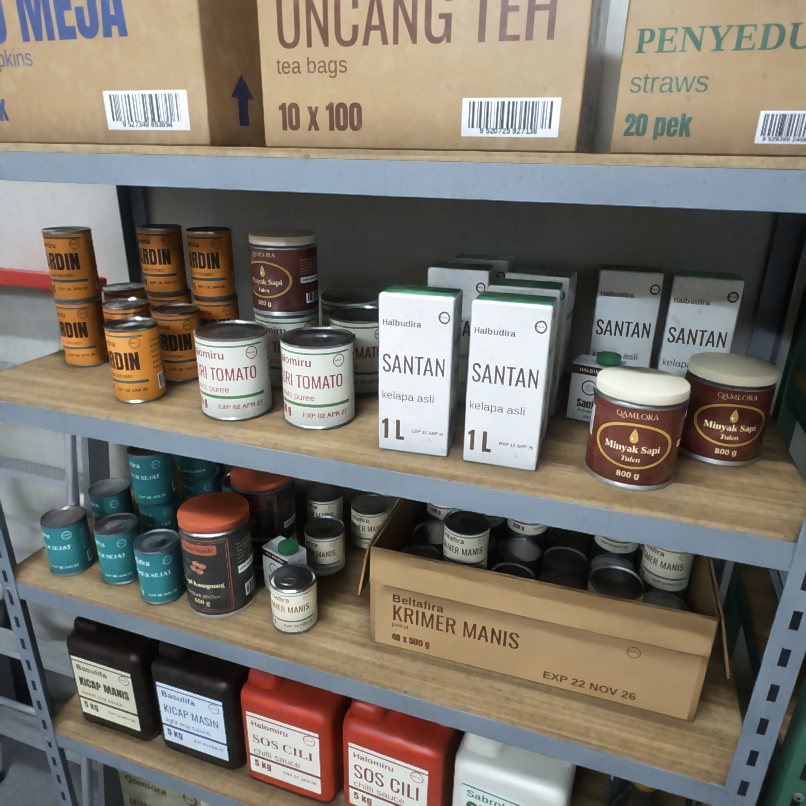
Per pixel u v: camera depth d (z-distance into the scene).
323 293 1.103
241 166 0.690
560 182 0.590
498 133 0.657
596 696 0.876
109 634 1.179
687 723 0.842
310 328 0.890
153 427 0.869
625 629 0.812
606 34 0.837
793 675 0.683
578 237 1.033
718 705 0.870
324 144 0.720
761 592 1.037
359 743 1.011
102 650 1.153
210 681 1.088
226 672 1.098
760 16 0.560
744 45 0.571
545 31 0.611
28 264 1.440
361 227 1.149
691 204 0.561
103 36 0.742
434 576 0.880
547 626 0.860
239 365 0.845
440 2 0.631
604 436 0.713
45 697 1.201
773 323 0.970
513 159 0.597
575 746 0.820
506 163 0.600
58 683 2.010
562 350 0.874
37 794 1.742
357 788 1.051
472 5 0.623
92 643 1.163
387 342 0.745
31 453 1.665
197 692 1.101
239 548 0.992
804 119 0.576
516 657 0.895
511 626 0.879
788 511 0.675
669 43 0.589
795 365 0.981
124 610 1.031
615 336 0.929
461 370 0.934
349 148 0.713
